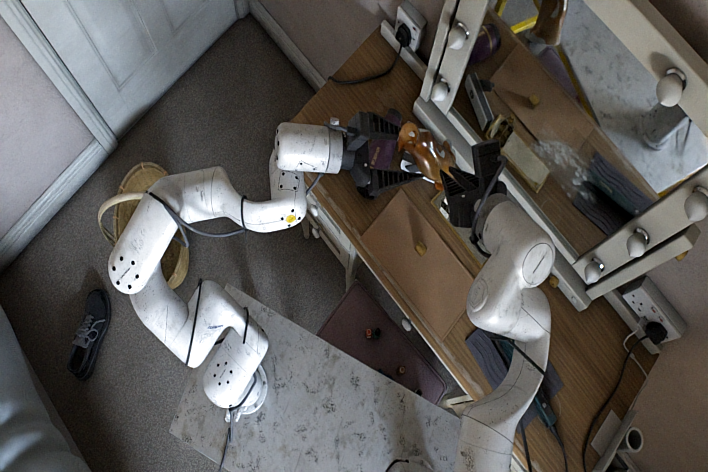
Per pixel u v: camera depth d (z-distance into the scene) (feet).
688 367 4.179
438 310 4.372
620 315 4.391
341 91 4.860
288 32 7.308
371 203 4.597
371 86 4.881
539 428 4.163
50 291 6.820
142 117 7.482
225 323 3.613
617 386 4.232
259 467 4.384
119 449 6.361
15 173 6.097
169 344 3.480
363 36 5.598
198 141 7.411
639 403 5.199
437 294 4.406
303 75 7.675
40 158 6.304
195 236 7.067
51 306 6.771
